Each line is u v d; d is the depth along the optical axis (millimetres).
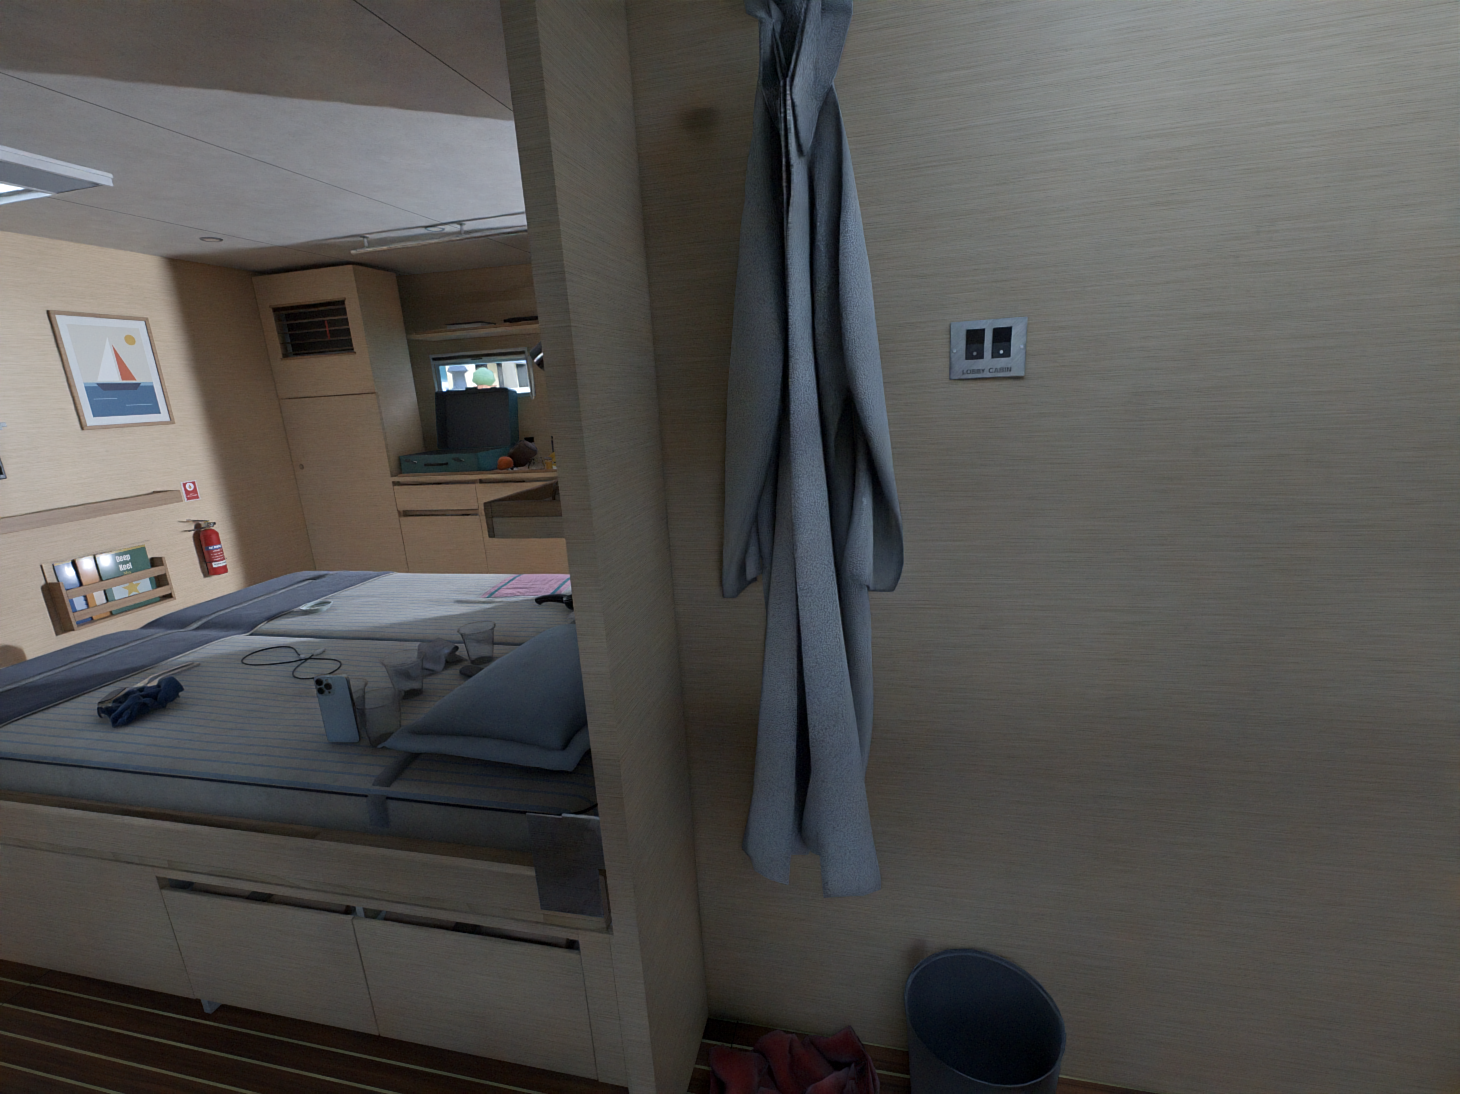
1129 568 945
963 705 1053
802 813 1013
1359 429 841
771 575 949
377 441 3841
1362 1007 1030
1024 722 1037
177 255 3291
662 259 983
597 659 862
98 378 3023
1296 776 965
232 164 2144
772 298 821
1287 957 1037
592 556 826
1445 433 822
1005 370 913
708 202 949
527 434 4281
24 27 1341
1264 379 850
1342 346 823
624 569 911
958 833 1111
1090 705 1007
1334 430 847
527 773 1200
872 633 1057
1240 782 985
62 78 1547
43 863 1378
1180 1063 1126
